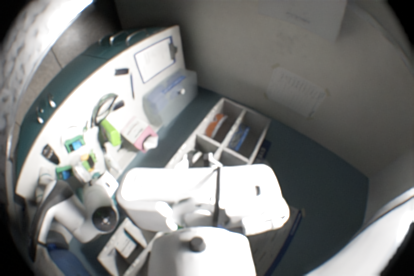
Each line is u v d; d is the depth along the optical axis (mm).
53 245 192
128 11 714
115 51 495
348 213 432
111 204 253
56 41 455
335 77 404
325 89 477
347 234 357
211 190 151
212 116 657
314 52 402
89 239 190
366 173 512
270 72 617
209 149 621
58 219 142
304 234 445
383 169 362
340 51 311
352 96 386
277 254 415
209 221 134
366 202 418
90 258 355
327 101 509
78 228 175
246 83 760
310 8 232
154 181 157
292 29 392
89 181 311
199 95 953
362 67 268
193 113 865
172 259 63
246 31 521
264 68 621
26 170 174
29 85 378
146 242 364
